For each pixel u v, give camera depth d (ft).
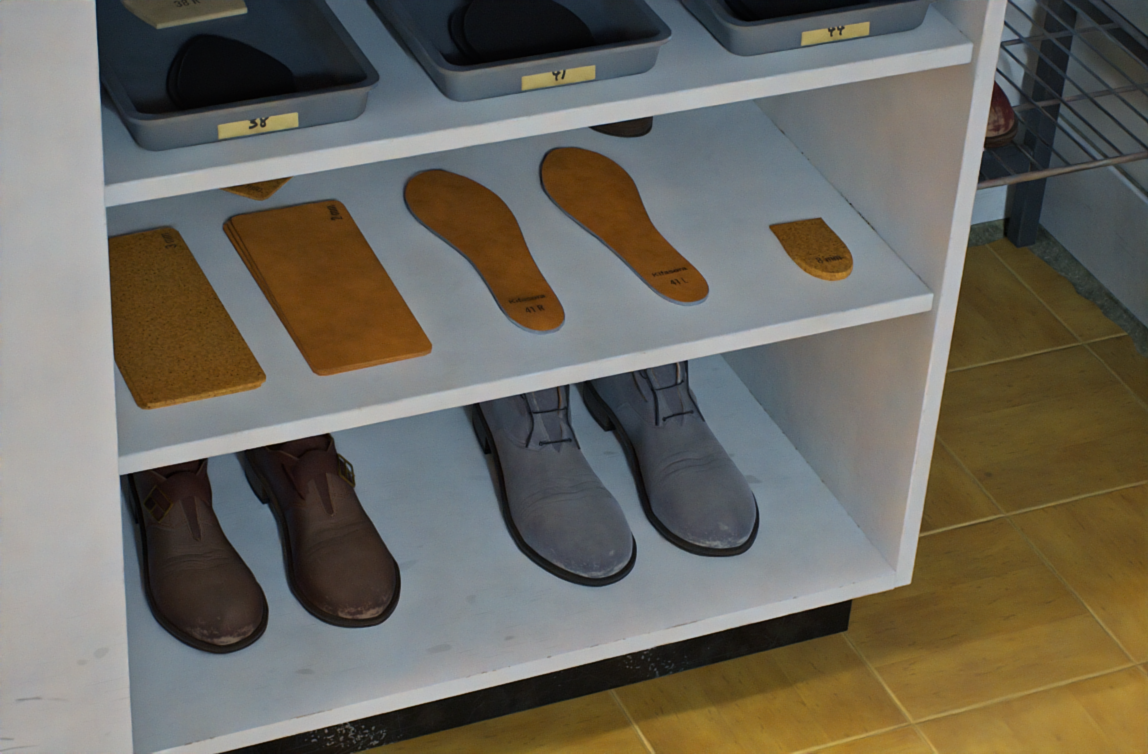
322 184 7.874
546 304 7.414
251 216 7.676
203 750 7.405
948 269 7.520
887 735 8.132
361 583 7.753
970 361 9.761
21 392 6.425
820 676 8.330
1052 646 8.510
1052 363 9.781
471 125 6.643
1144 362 9.822
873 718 8.190
